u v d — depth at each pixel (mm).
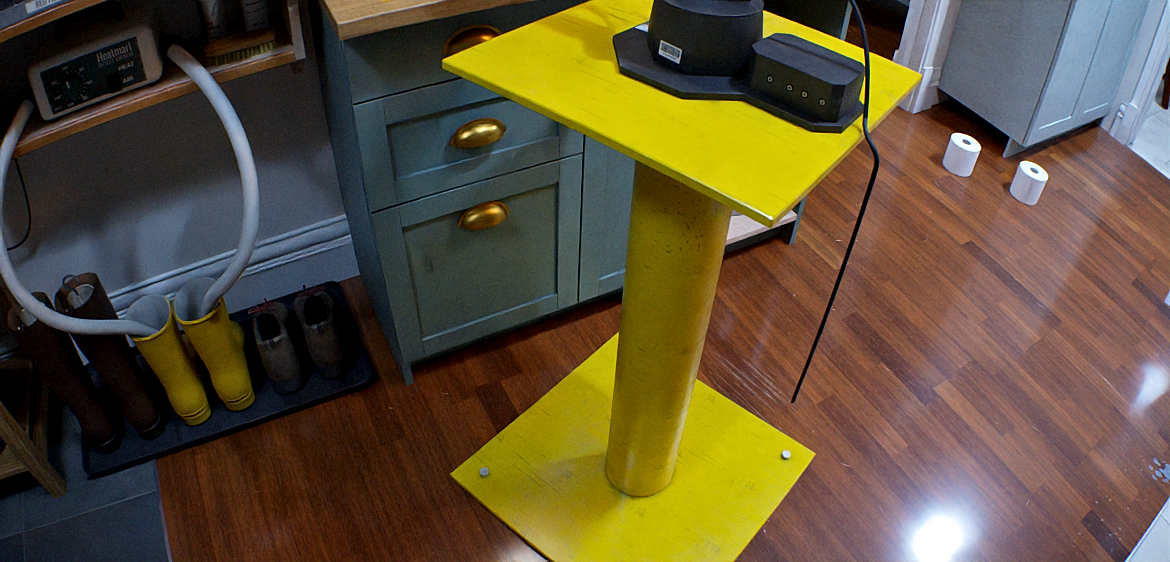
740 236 1816
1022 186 2185
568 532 1283
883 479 1396
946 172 2313
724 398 1539
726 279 1845
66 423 1345
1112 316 1793
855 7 674
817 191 2166
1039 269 1942
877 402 1553
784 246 1957
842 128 698
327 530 1255
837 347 1680
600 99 724
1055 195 2271
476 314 1492
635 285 1003
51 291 1328
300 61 1184
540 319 1704
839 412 1531
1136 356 1667
